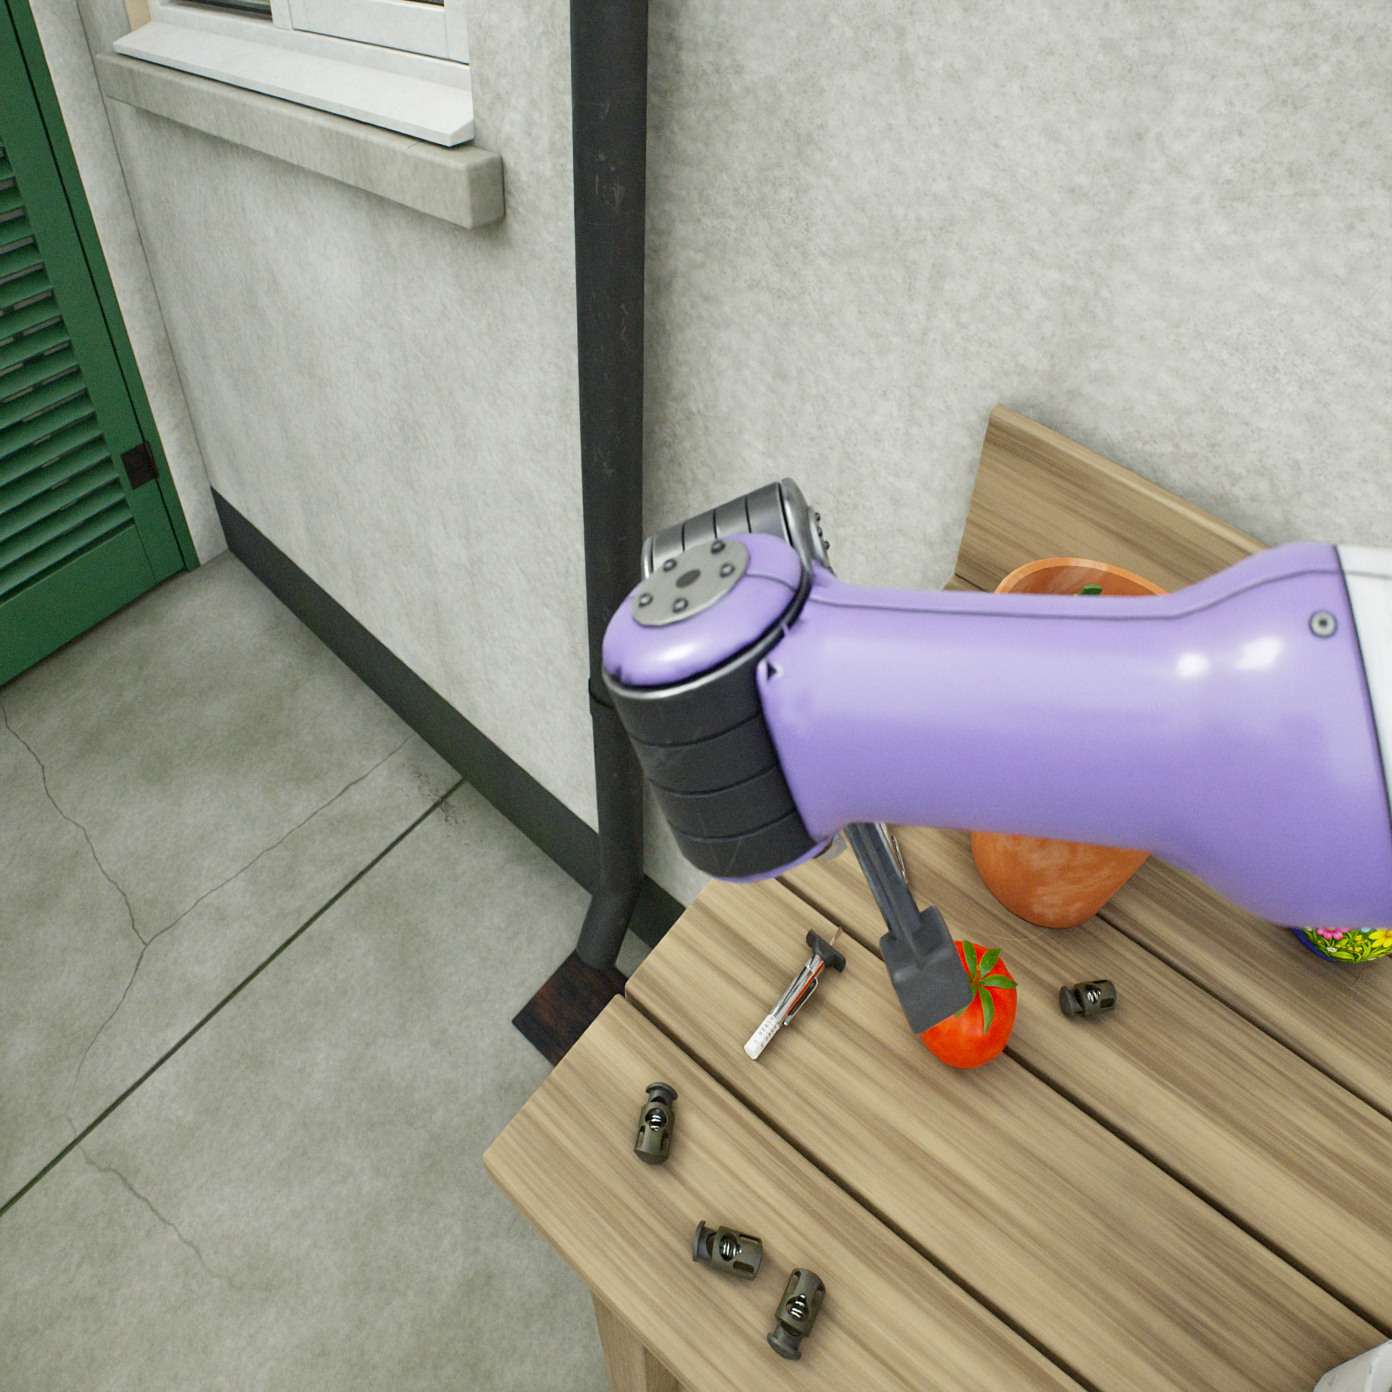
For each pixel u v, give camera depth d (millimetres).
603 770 1123
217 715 1710
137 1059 1238
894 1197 398
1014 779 148
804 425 775
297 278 1239
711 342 798
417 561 1388
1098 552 617
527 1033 1339
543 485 1069
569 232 844
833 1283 371
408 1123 1232
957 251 608
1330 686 115
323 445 1433
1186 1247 385
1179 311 527
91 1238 1066
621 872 1243
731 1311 361
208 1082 1231
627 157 683
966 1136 419
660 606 176
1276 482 534
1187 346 534
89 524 1753
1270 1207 397
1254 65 435
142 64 1182
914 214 615
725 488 875
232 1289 1054
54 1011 1267
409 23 903
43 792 1542
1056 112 517
